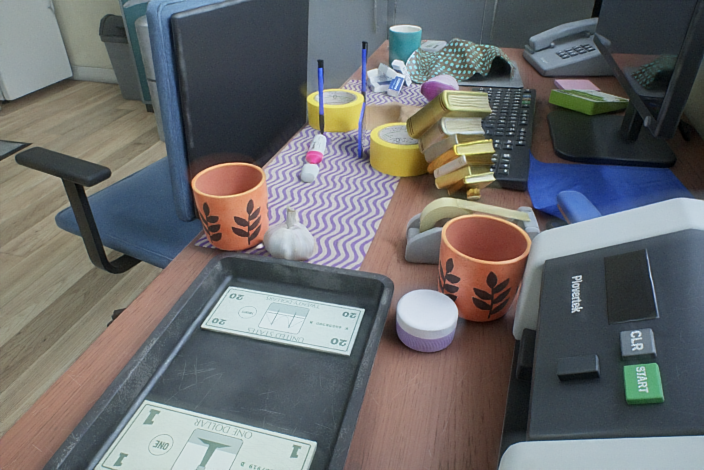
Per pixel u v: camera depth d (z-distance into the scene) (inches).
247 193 23.26
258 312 21.25
